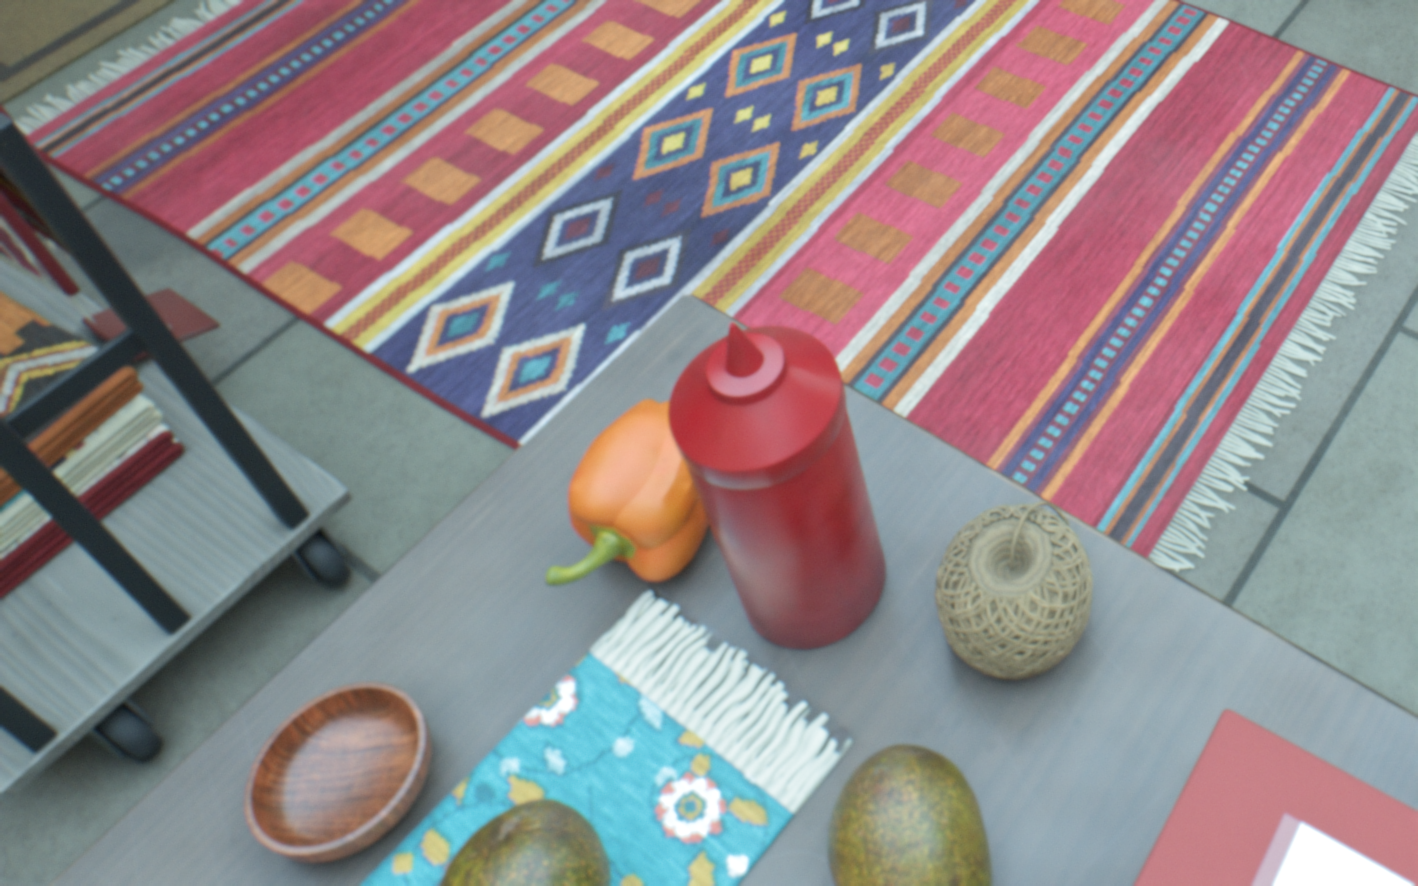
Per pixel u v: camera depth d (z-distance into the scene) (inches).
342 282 75.65
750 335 27.33
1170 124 85.38
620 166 81.92
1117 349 73.89
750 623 31.74
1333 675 31.25
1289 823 25.62
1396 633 63.76
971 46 89.74
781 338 27.96
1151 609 32.21
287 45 88.24
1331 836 25.50
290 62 87.20
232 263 76.35
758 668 30.90
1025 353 73.57
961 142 83.92
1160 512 67.43
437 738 29.83
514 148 82.69
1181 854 25.23
